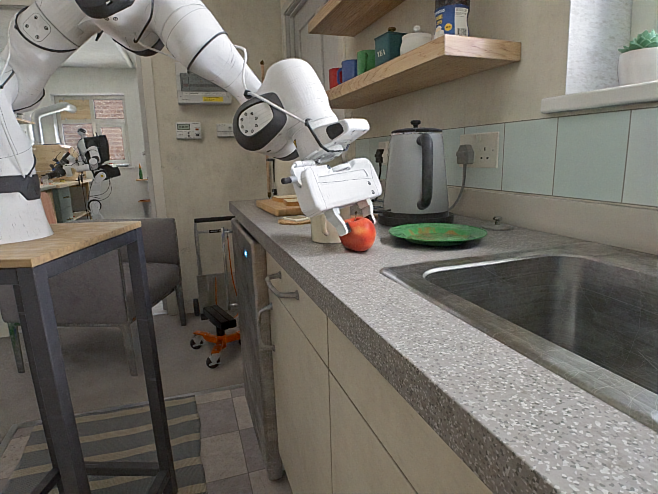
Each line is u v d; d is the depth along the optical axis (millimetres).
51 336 740
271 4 2744
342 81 1470
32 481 1365
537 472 209
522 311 651
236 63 806
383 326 400
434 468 387
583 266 634
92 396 1905
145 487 1348
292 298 897
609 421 246
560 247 693
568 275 651
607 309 599
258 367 1257
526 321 657
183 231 2845
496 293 629
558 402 268
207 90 2610
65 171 4140
